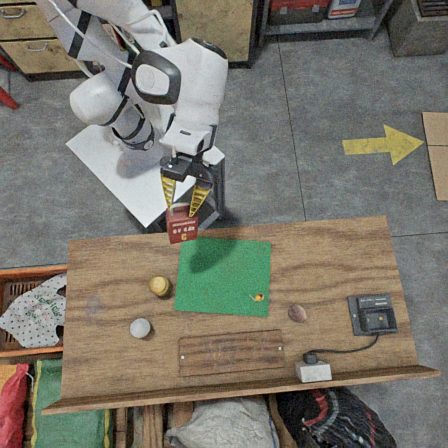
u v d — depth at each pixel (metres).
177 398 0.837
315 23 2.233
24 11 1.695
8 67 2.226
